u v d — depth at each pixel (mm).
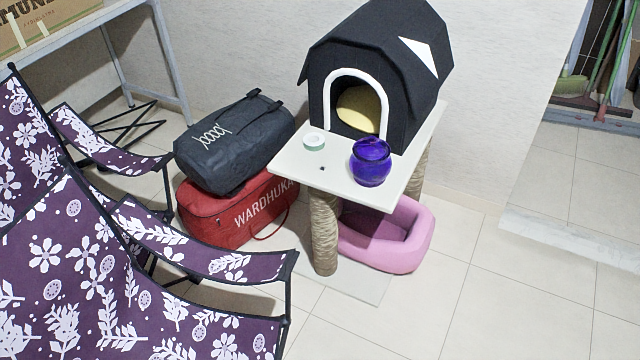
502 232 1809
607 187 1977
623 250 1708
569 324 1500
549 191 1971
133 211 1091
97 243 1044
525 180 2027
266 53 1886
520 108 1491
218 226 1615
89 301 1050
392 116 1250
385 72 1165
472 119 1614
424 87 1226
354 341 1489
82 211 991
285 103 2035
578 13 1209
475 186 1818
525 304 1565
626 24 2195
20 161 1354
